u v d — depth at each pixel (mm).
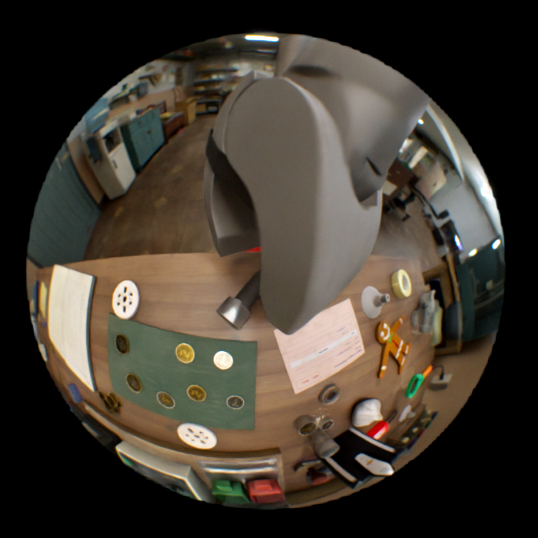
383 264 237
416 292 240
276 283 55
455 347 237
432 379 216
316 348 164
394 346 175
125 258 154
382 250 1379
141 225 966
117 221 925
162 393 106
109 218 912
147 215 1007
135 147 809
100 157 421
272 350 156
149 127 840
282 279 51
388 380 158
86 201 607
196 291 163
